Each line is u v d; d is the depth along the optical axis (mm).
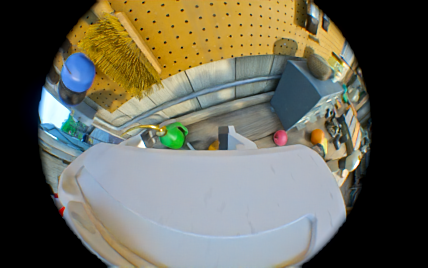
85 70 51
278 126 303
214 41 138
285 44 123
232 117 362
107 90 153
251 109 356
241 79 266
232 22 98
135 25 65
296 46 116
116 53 63
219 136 79
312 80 114
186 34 116
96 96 144
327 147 189
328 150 181
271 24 85
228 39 135
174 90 266
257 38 127
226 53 167
